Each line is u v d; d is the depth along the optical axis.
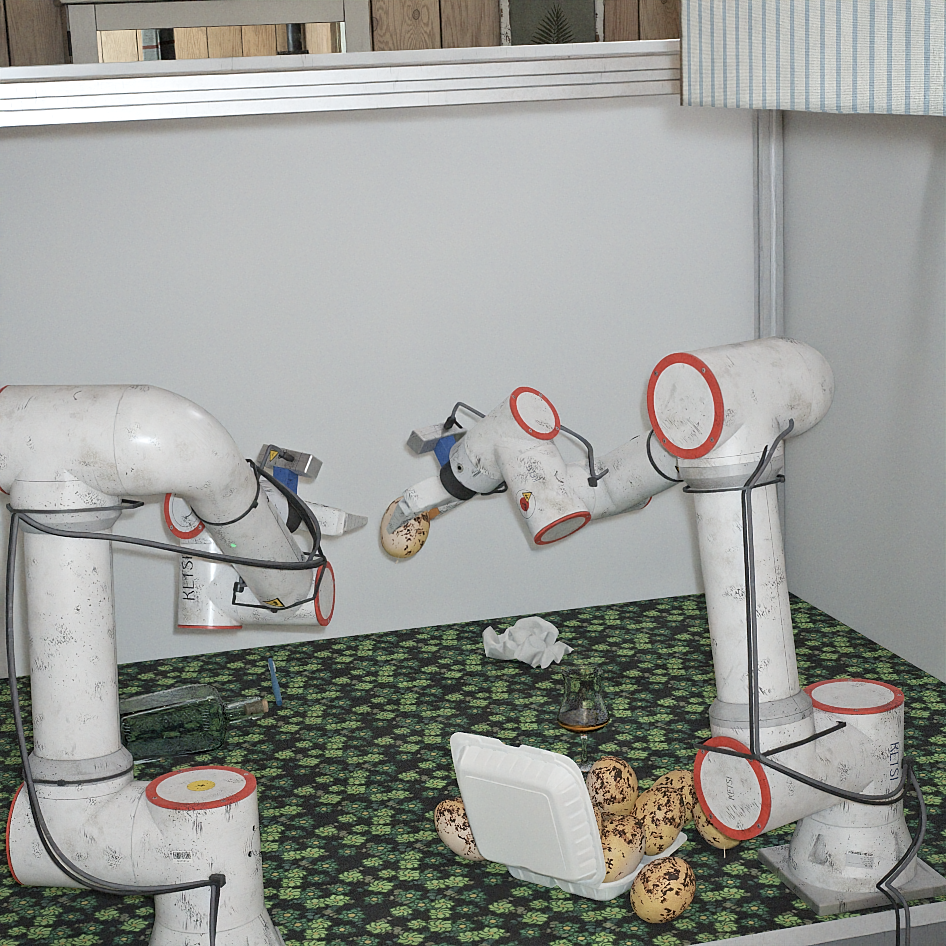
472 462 2.463
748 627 2.027
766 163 3.261
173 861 1.965
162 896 1.989
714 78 1.250
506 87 1.849
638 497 2.418
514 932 2.142
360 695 2.960
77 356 3.046
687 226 3.287
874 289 2.998
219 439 1.966
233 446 1.991
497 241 3.199
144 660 3.175
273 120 3.057
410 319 3.184
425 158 3.137
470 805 2.186
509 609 3.337
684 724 2.775
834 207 3.102
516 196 3.193
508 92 1.849
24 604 3.102
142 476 1.934
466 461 2.469
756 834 2.073
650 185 3.253
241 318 3.106
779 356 2.080
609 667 3.044
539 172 3.195
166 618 3.171
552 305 3.248
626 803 2.285
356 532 3.232
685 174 3.267
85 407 1.939
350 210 3.120
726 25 1.224
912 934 2.184
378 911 2.209
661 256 3.284
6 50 3.561
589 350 3.282
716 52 1.243
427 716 2.853
